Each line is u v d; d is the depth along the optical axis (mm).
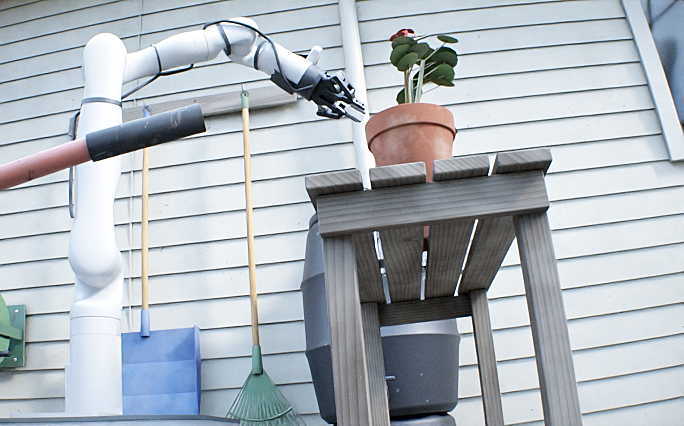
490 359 1379
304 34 2835
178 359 2348
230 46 1407
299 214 2561
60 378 2439
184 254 2556
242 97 2652
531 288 764
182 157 2693
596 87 2607
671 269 2332
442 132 895
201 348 2424
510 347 2311
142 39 2924
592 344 2278
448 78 985
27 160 665
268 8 2897
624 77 2613
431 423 1856
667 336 2261
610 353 2265
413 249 1082
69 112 2840
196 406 2252
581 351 2282
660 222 2402
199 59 1393
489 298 2376
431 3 2821
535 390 2255
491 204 783
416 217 787
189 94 2797
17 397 2423
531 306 767
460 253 1134
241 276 2504
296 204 2580
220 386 2367
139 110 2748
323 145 2648
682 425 2142
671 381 2202
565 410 713
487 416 1341
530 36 2720
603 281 2348
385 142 897
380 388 1384
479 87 2663
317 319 1982
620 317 2304
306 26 2841
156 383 2317
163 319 2476
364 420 734
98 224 1133
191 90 2801
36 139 2814
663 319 2279
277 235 2546
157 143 705
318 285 2001
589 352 2276
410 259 1140
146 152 2622
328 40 2807
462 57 2721
